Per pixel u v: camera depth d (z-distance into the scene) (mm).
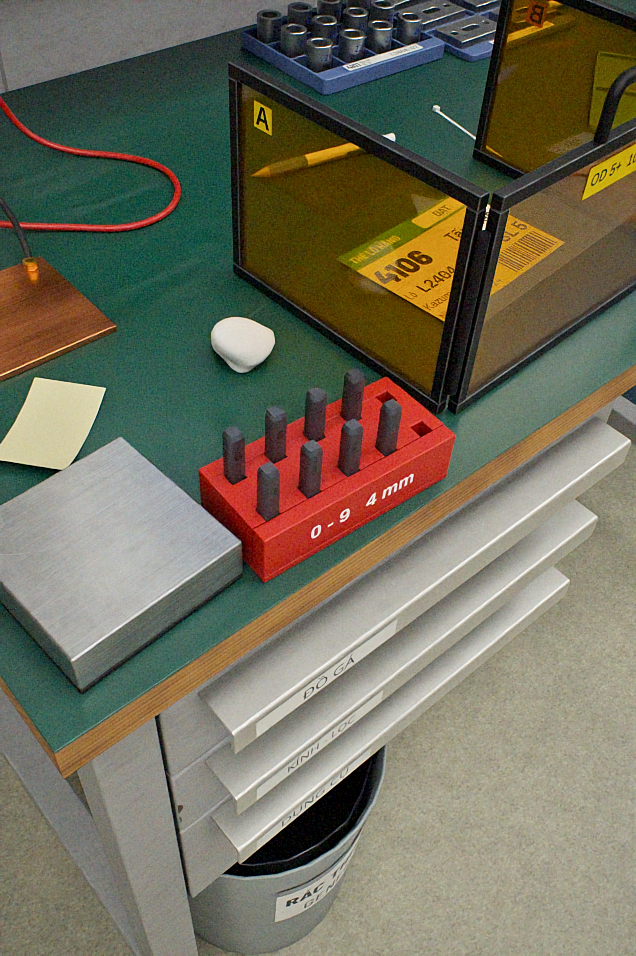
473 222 455
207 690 505
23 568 423
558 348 605
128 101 813
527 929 1106
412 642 636
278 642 528
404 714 695
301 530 451
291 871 818
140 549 434
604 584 1472
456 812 1201
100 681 419
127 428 532
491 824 1192
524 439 547
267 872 851
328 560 474
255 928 970
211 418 541
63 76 840
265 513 442
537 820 1199
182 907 709
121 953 1064
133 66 863
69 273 632
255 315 611
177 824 609
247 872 845
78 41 841
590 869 1160
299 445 481
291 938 1048
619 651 1386
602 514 1576
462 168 764
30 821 1162
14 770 1009
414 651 631
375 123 810
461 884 1138
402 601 553
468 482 528
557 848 1176
